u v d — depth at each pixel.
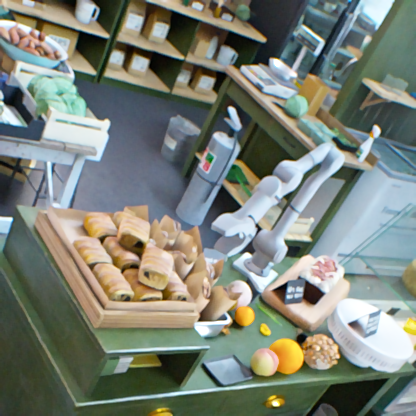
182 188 5.084
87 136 2.960
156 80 6.401
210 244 4.602
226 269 2.362
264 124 4.559
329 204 4.868
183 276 1.946
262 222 4.686
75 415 1.625
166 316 1.618
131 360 1.743
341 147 4.420
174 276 1.677
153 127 5.754
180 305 1.639
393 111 4.989
